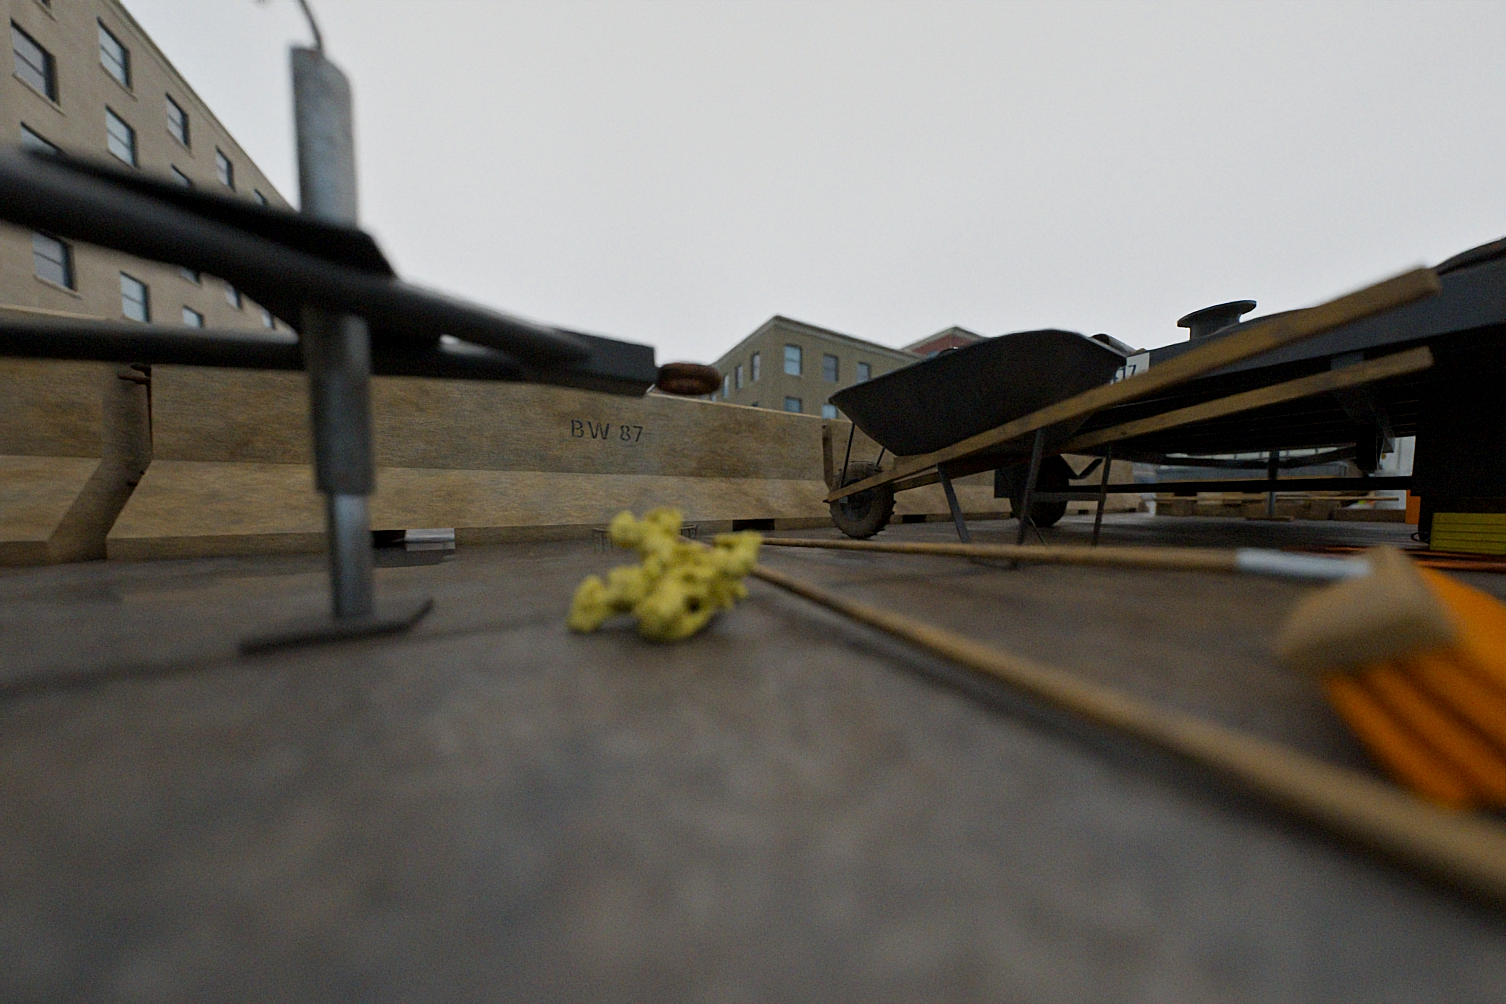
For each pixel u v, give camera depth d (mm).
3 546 1060
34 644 495
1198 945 160
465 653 465
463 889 183
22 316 591
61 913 173
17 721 323
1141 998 143
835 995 144
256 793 243
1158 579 890
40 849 204
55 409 1198
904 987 146
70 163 326
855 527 1817
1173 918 170
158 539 1190
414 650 474
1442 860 177
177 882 187
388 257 455
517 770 264
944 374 1125
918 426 1276
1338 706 344
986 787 248
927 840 209
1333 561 417
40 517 1112
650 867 194
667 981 148
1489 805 233
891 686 382
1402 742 238
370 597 572
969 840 209
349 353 535
